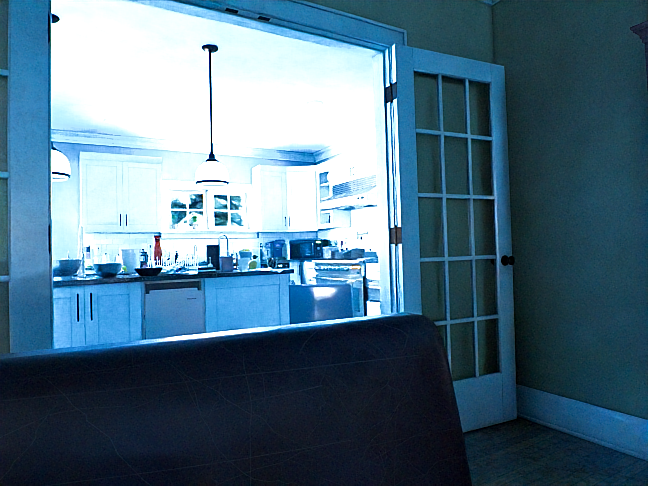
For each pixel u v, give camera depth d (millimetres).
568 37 2410
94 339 2695
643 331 2111
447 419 381
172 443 281
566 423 2433
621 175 2190
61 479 252
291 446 312
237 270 3428
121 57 3749
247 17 2040
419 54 2412
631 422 2145
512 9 2714
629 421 2154
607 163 2247
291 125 5986
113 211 5935
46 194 1533
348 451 329
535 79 2591
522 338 2694
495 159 2618
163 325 2901
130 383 286
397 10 2449
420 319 417
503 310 2608
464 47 2709
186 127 5924
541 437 2385
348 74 4285
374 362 365
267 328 371
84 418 267
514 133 2723
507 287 2627
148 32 3341
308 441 318
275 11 2055
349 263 5683
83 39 3405
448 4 2653
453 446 375
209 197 6922
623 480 1909
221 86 4498
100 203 5858
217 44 3580
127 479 265
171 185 6622
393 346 380
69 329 2636
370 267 5476
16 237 1477
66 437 259
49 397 264
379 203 2494
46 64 1543
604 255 2268
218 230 6917
